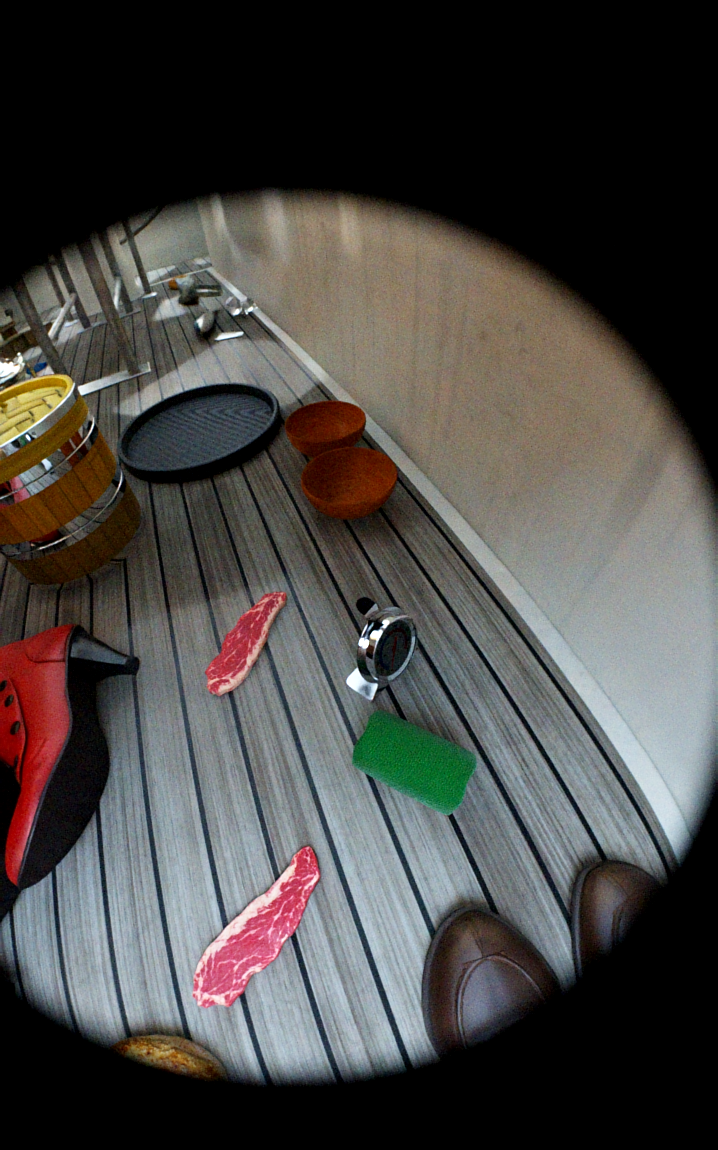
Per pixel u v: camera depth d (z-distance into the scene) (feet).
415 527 1.614
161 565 1.714
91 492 1.501
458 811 1.027
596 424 0.873
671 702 0.908
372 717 1.027
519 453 1.186
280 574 1.582
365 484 1.730
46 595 1.729
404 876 0.963
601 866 0.832
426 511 1.656
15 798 1.118
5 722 1.119
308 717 1.237
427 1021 0.753
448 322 1.244
